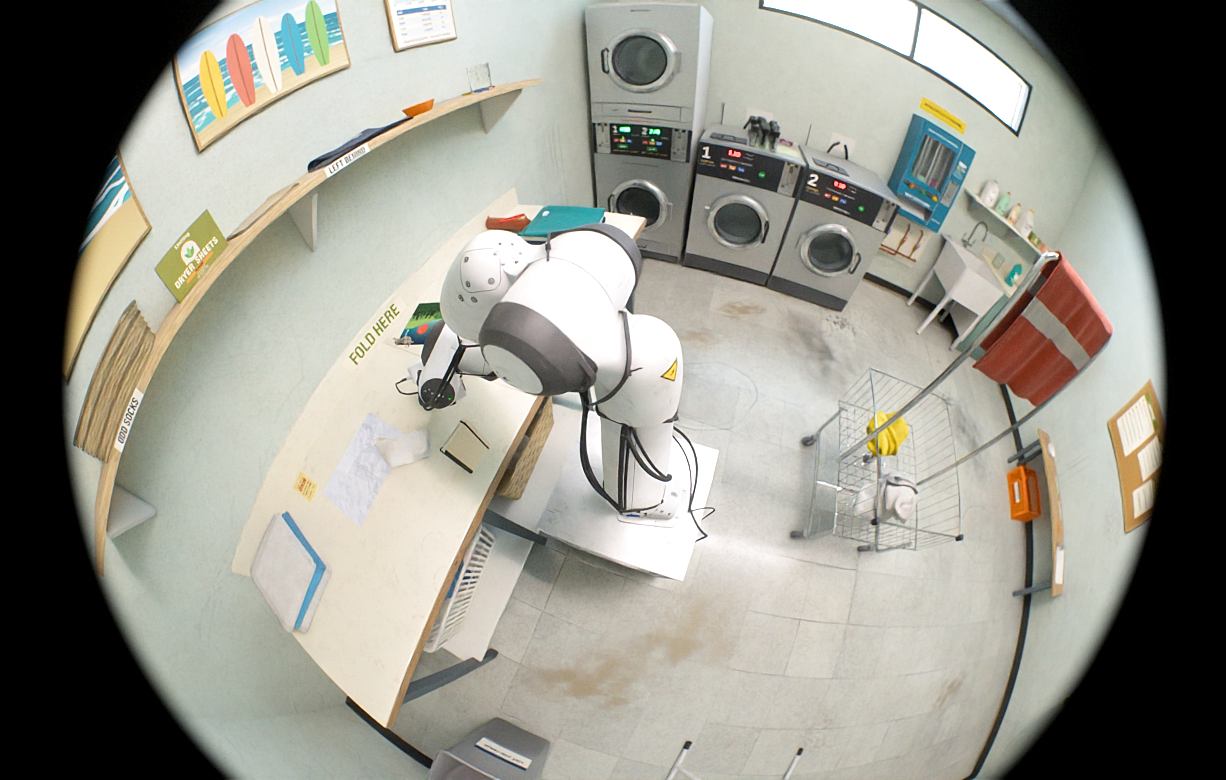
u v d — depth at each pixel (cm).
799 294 227.2
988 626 74.7
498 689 102.0
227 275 37.5
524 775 55.1
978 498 128.9
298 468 70.4
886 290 245.1
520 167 137.9
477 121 98.3
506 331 25.1
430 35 53.2
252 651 37.3
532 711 96.6
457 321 37.3
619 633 119.6
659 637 117.8
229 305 40.6
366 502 66.8
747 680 101.7
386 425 79.4
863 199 144.4
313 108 38.7
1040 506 91.9
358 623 49.2
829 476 154.5
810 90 144.6
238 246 28.6
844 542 133.5
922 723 55.0
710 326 215.9
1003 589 84.6
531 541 124.2
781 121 176.8
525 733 87.1
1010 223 106.7
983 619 79.9
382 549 60.5
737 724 88.6
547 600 128.4
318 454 73.8
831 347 204.7
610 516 82.0
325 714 57.0
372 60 44.3
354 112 51.4
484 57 80.4
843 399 180.9
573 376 28.6
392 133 51.2
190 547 27.0
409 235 95.1
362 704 36.5
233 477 46.9
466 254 30.2
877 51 89.2
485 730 77.3
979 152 94.9
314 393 74.4
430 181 93.1
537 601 128.0
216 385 40.6
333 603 50.7
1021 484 122.0
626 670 109.4
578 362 28.1
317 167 44.4
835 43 102.4
